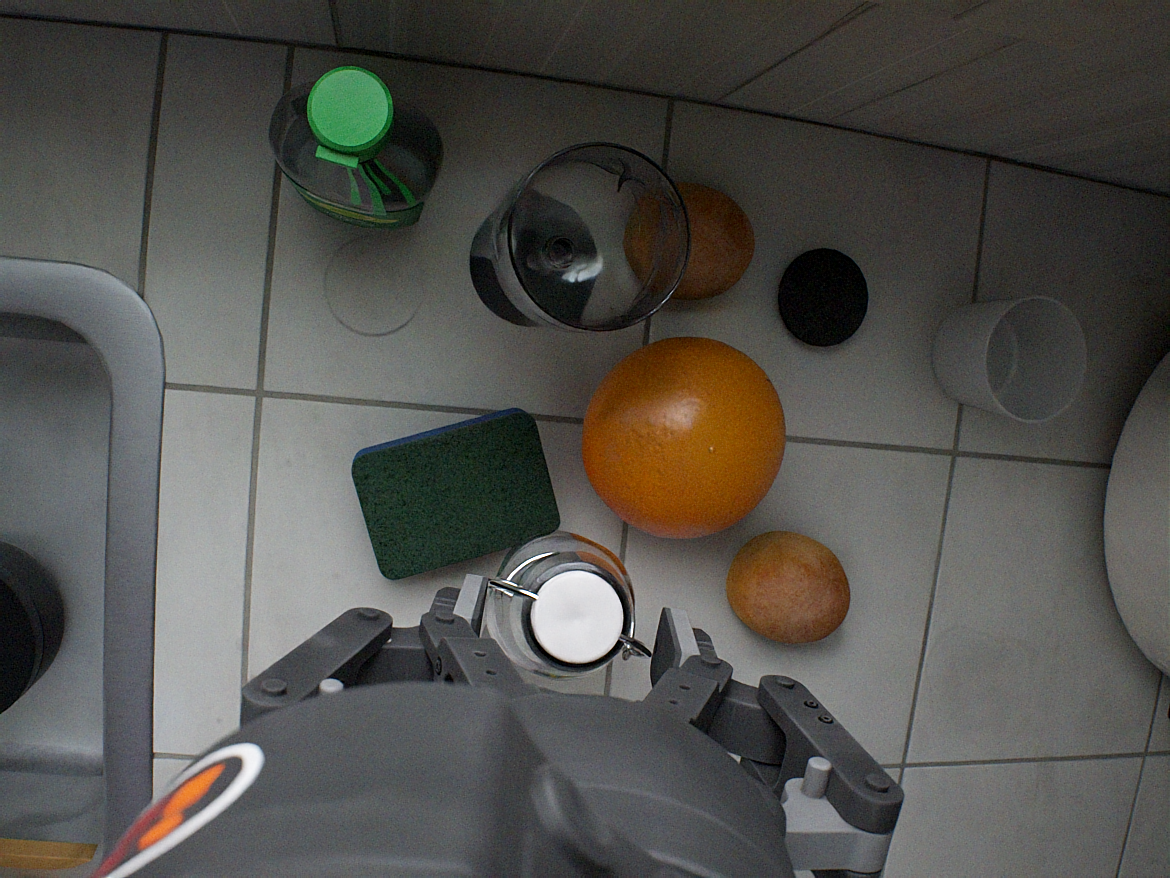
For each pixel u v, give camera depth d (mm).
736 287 521
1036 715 596
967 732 586
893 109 474
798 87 457
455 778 79
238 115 461
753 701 232
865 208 531
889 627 565
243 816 74
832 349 537
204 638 488
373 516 468
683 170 508
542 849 81
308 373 483
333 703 96
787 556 508
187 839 73
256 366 477
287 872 65
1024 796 603
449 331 494
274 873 65
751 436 449
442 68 478
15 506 617
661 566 532
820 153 522
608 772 128
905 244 538
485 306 496
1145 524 517
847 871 185
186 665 487
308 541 493
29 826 562
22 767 620
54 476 619
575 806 92
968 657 579
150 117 453
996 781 596
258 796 78
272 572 491
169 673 486
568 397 510
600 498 520
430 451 470
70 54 441
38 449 615
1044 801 607
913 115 480
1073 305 565
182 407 472
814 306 513
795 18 360
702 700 204
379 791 76
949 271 546
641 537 528
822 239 528
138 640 479
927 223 539
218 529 483
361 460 464
